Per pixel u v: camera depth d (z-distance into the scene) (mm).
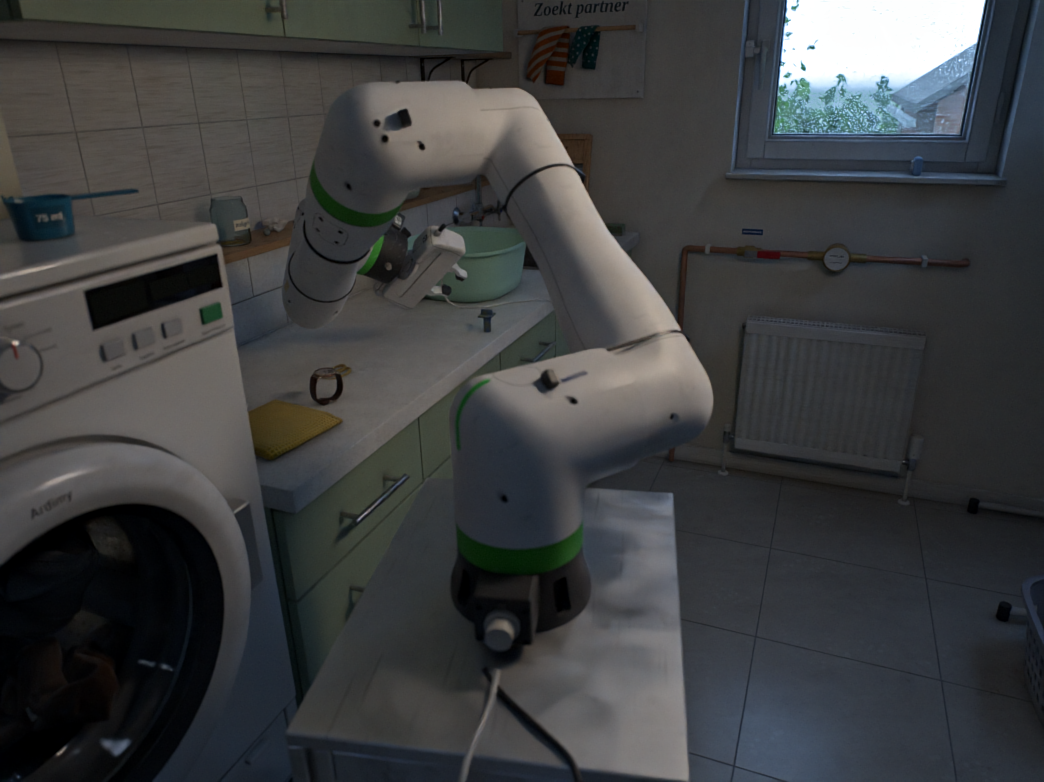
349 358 1530
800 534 2494
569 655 726
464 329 1695
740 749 1699
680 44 2471
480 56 2443
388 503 1332
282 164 1864
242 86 1708
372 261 1322
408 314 1815
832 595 2197
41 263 671
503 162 920
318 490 1087
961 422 2554
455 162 900
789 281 2606
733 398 2835
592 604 796
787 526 2541
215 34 1231
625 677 697
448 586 830
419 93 867
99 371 733
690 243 2690
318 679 703
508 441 687
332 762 653
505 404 692
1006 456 2538
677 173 2621
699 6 2410
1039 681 1739
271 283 1689
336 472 1124
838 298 2564
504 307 1855
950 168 2406
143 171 1492
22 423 671
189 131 1585
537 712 661
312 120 1948
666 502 985
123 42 1371
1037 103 2165
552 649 734
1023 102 2177
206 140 1630
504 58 2647
